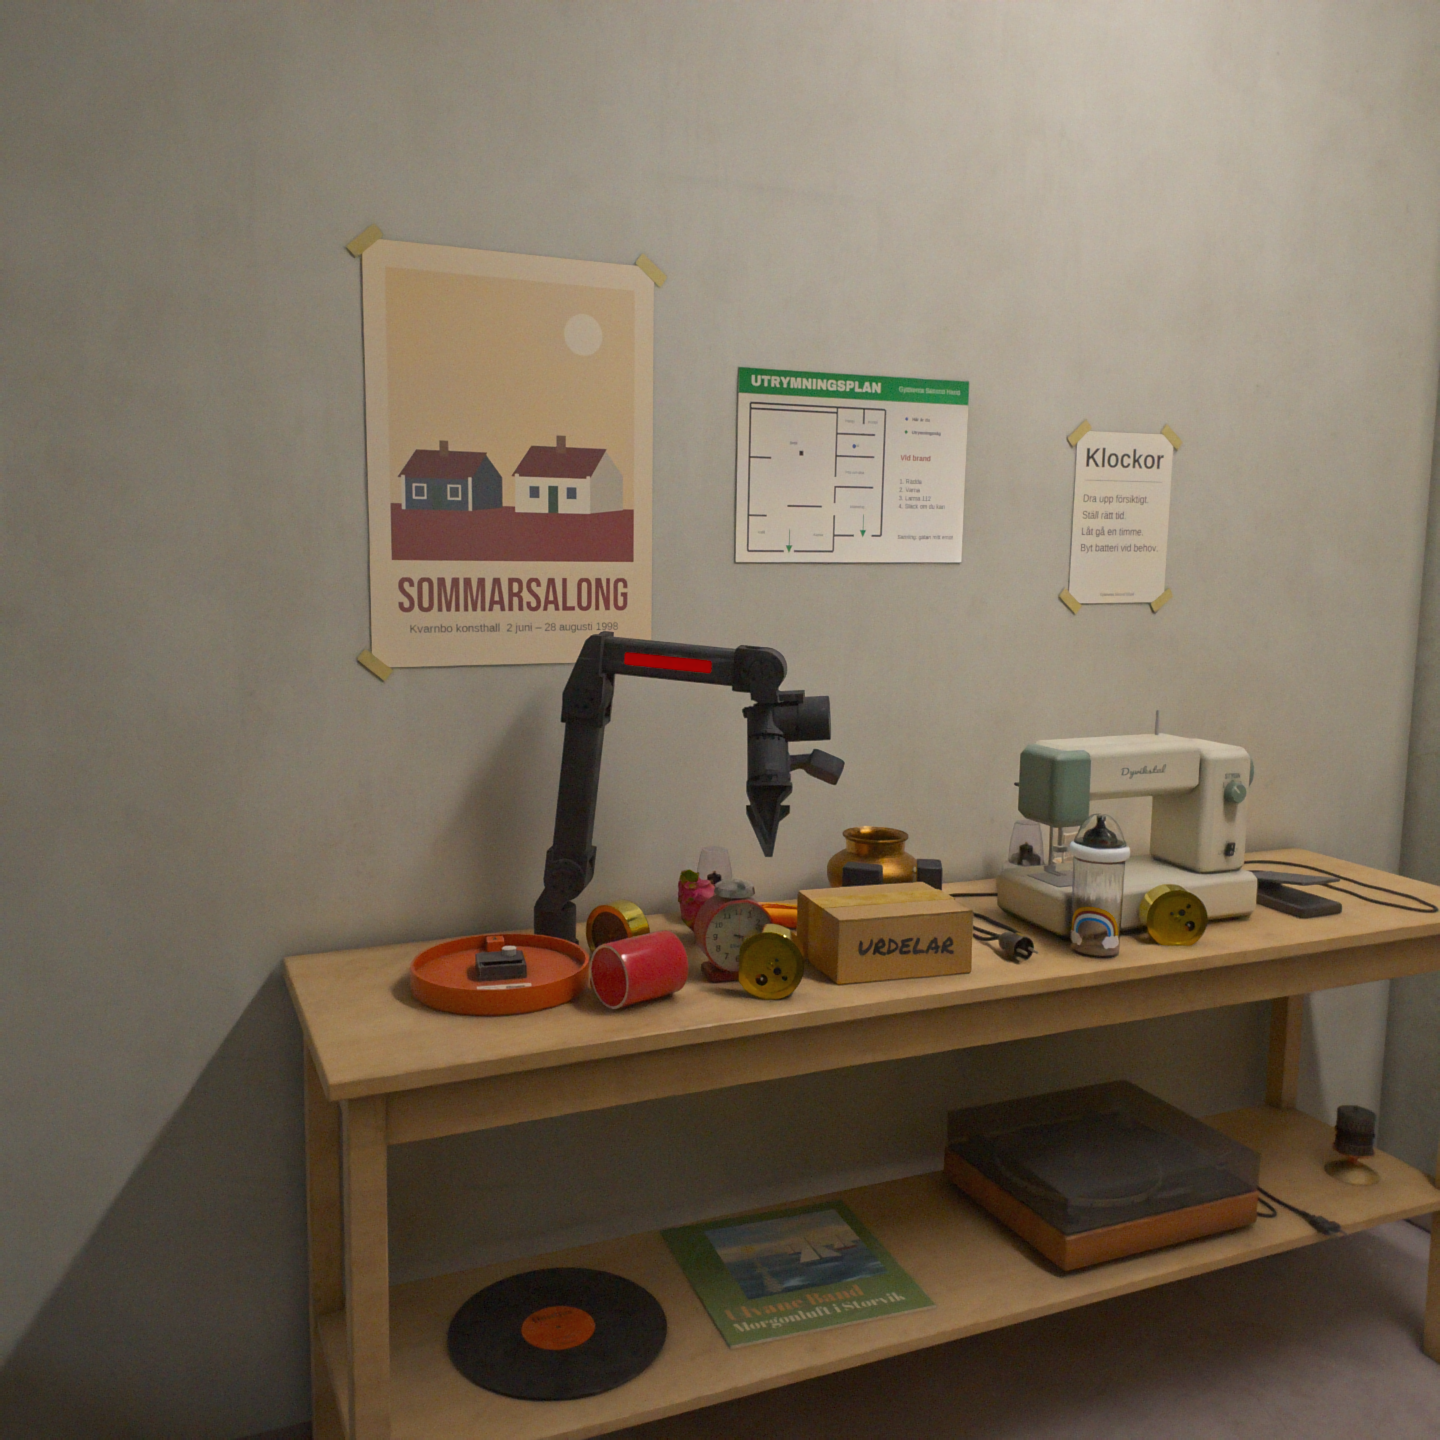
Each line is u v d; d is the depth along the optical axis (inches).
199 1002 71.60
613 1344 70.54
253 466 69.39
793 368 81.01
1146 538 93.29
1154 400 92.19
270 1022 73.23
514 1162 80.02
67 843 68.05
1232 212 92.88
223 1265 73.82
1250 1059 103.55
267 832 71.91
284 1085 73.96
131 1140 71.07
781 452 81.24
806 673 83.96
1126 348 90.71
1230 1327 93.40
